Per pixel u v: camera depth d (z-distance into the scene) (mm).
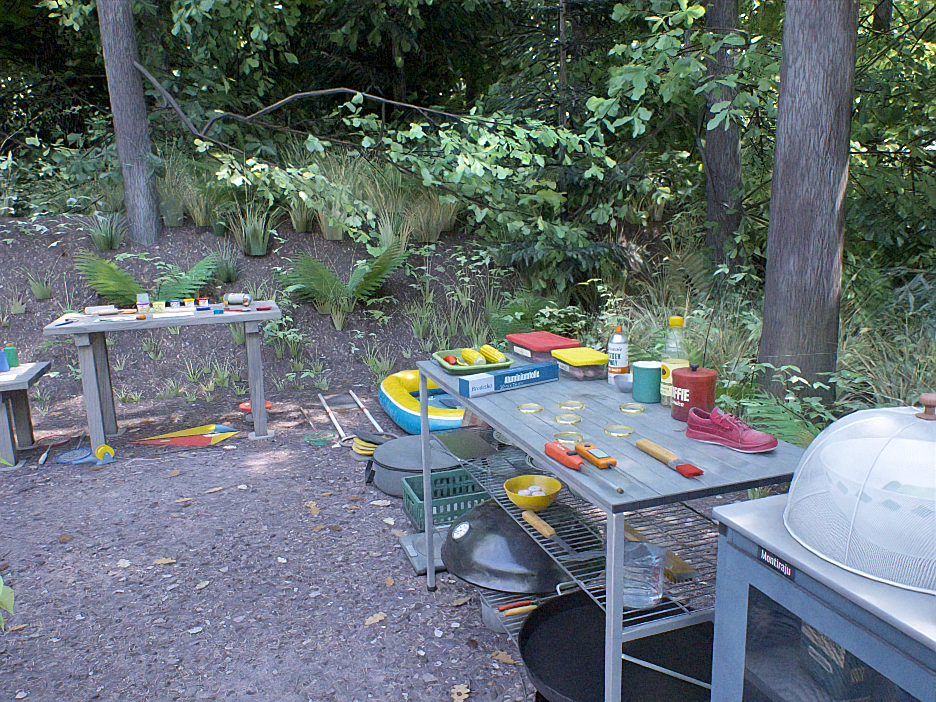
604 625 1799
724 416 1415
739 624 1057
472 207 5564
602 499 1191
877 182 5394
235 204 6323
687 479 1257
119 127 5779
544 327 6159
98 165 6567
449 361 2217
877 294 5850
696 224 7451
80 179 6735
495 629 2192
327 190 5889
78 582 2564
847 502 948
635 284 6401
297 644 2160
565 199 6584
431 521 2396
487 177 5931
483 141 5241
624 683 1579
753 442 1367
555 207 6666
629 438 1486
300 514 3093
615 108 4502
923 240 6319
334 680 1981
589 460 1346
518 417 1657
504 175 6064
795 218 3471
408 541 2748
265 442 4078
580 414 1667
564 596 1868
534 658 1675
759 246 7256
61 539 2910
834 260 3500
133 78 5747
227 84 6366
